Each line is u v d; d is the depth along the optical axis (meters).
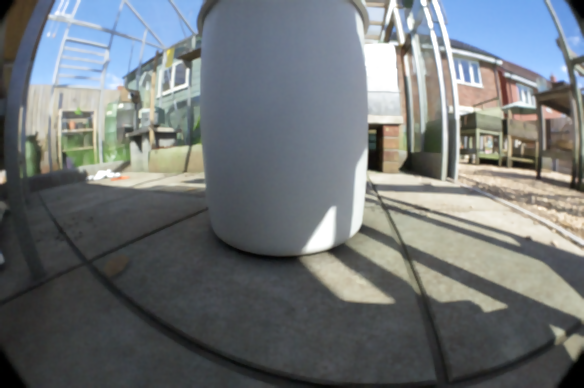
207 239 0.325
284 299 0.185
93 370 0.053
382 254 0.262
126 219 0.393
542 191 0.505
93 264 0.193
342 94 0.232
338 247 0.295
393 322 0.138
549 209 0.290
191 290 0.189
